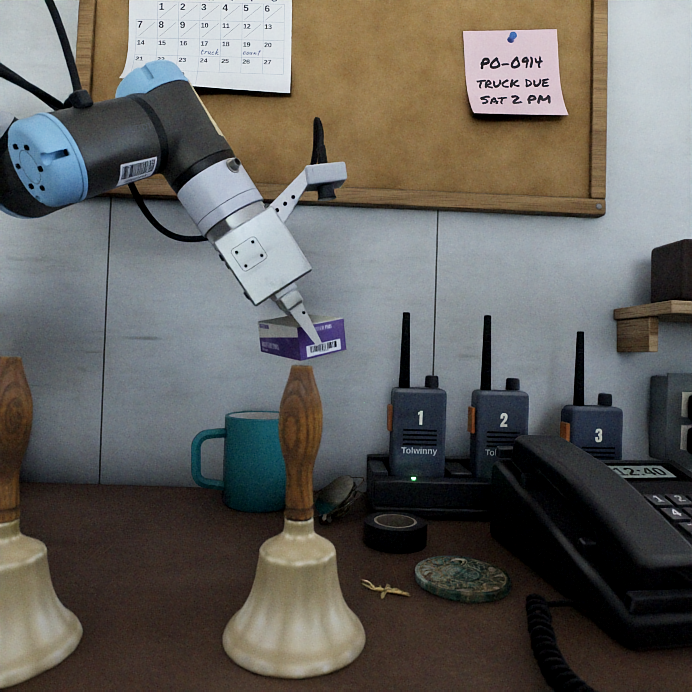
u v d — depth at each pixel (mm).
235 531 483
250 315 652
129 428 644
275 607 283
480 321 661
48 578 289
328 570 294
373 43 650
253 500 538
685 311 552
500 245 664
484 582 377
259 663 270
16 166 376
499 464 480
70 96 376
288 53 646
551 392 663
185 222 651
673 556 311
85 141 368
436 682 267
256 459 539
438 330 659
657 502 422
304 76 647
